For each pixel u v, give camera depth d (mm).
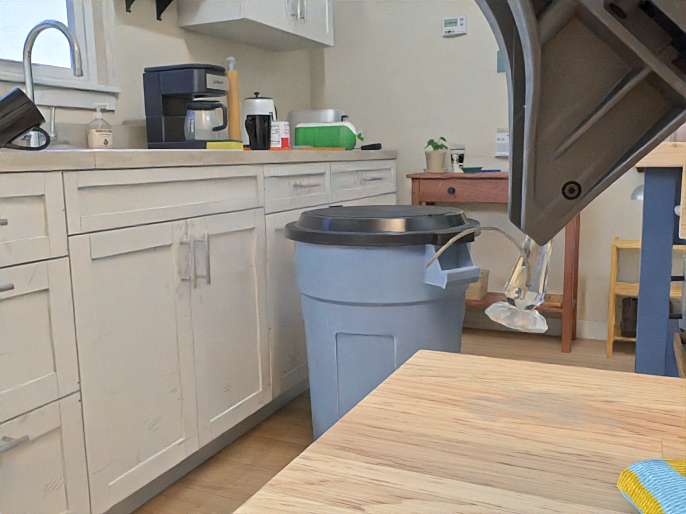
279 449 2002
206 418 1784
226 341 1868
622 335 2810
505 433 348
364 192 2713
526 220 274
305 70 3483
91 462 1412
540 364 461
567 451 326
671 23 260
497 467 311
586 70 257
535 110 257
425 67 3266
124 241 1472
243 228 1907
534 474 303
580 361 2782
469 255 1709
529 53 251
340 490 292
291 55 3341
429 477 303
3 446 1167
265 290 2034
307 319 1835
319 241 1677
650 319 1098
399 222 1657
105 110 2217
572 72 258
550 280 3159
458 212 1793
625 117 259
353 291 1682
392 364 1720
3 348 1213
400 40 3300
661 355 1099
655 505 249
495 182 2927
